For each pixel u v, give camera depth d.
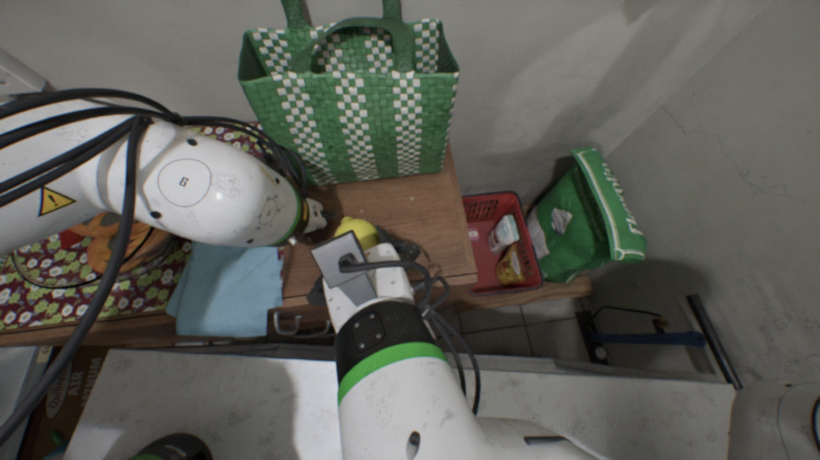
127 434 0.491
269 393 0.516
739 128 0.699
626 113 0.908
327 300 0.325
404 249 0.389
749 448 0.340
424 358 0.224
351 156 0.548
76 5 0.463
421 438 0.173
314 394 0.516
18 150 0.205
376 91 0.456
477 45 0.621
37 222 0.217
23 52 0.517
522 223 1.159
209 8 0.491
